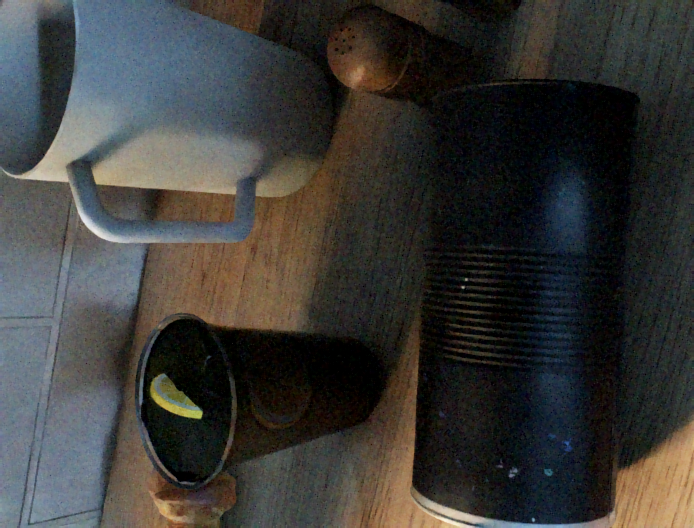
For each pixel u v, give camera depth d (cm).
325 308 54.5
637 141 39.2
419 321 48.6
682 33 37.9
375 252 51.4
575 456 33.2
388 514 49.7
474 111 34.2
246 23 62.2
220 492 58.0
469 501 33.7
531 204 32.9
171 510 58.1
